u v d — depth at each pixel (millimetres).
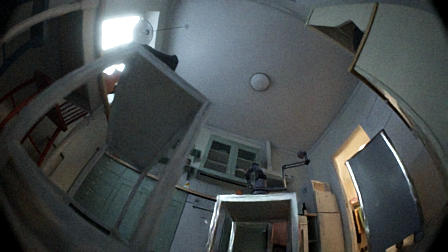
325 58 2040
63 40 488
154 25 1888
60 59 581
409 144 779
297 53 2118
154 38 2025
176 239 1103
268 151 3052
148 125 807
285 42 2056
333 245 1205
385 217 389
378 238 343
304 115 2774
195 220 1316
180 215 1315
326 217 1566
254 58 2318
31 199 139
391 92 296
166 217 1257
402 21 168
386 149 606
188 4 1890
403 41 200
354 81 2108
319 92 2427
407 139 825
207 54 2399
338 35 951
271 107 2809
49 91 191
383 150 629
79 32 466
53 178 723
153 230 240
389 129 1181
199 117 553
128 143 966
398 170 453
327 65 2100
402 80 239
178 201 1428
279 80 2464
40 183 108
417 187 494
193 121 519
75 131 554
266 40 2100
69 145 985
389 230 306
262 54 2252
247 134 3303
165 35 2230
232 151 2571
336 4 679
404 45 200
